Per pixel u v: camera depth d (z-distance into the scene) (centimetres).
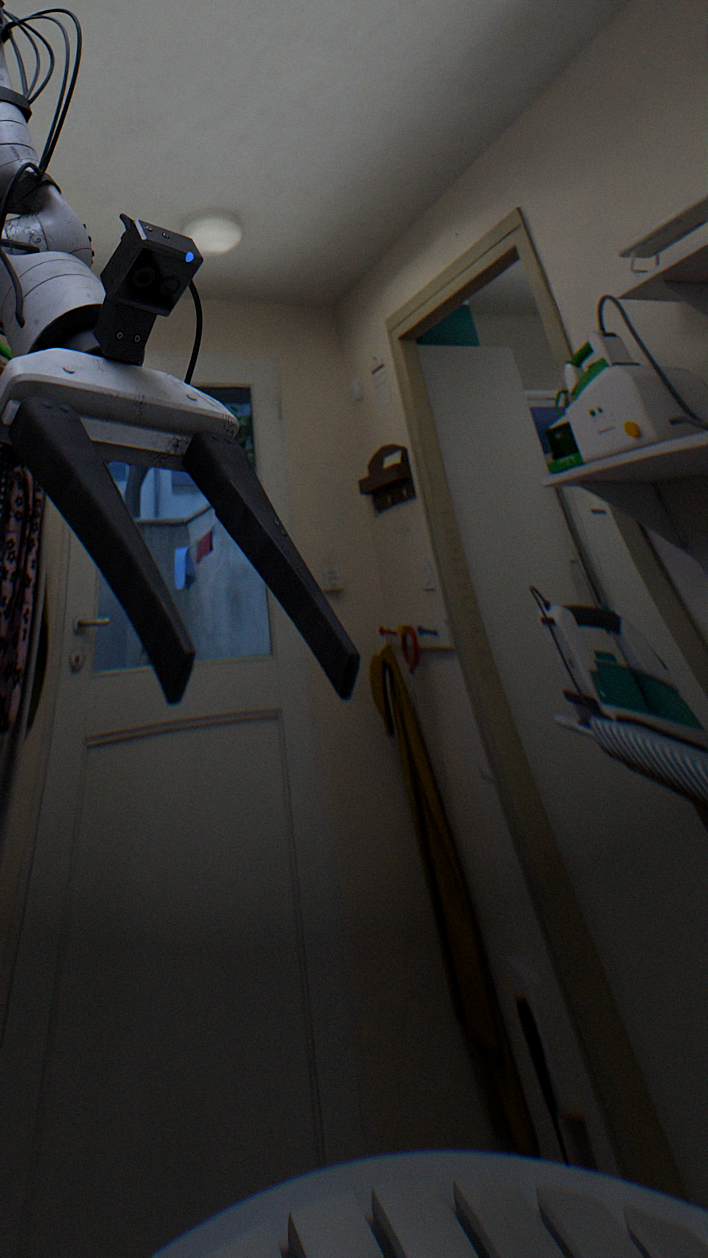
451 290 283.6
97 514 25.7
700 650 176.7
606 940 237.6
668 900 246.4
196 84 232.8
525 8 212.8
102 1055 239.8
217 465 33.6
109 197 287.5
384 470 303.9
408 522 292.7
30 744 254.9
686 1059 235.5
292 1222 48.9
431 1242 48.5
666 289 174.1
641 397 162.9
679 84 191.0
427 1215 49.5
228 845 256.7
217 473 33.4
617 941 238.4
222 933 250.7
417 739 268.2
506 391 326.8
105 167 269.6
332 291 377.2
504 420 317.0
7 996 238.7
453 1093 257.2
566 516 297.5
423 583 275.6
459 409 315.2
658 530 177.9
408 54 226.6
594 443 172.8
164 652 21.3
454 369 327.6
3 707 132.8
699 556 175.4
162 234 38.8
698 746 148.2
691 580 177.5
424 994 260.7
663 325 186.3
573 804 246.8
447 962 258.5
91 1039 239.9
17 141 59.5
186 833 255.1
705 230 177.8
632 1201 55.4
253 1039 247.2
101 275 39.3
